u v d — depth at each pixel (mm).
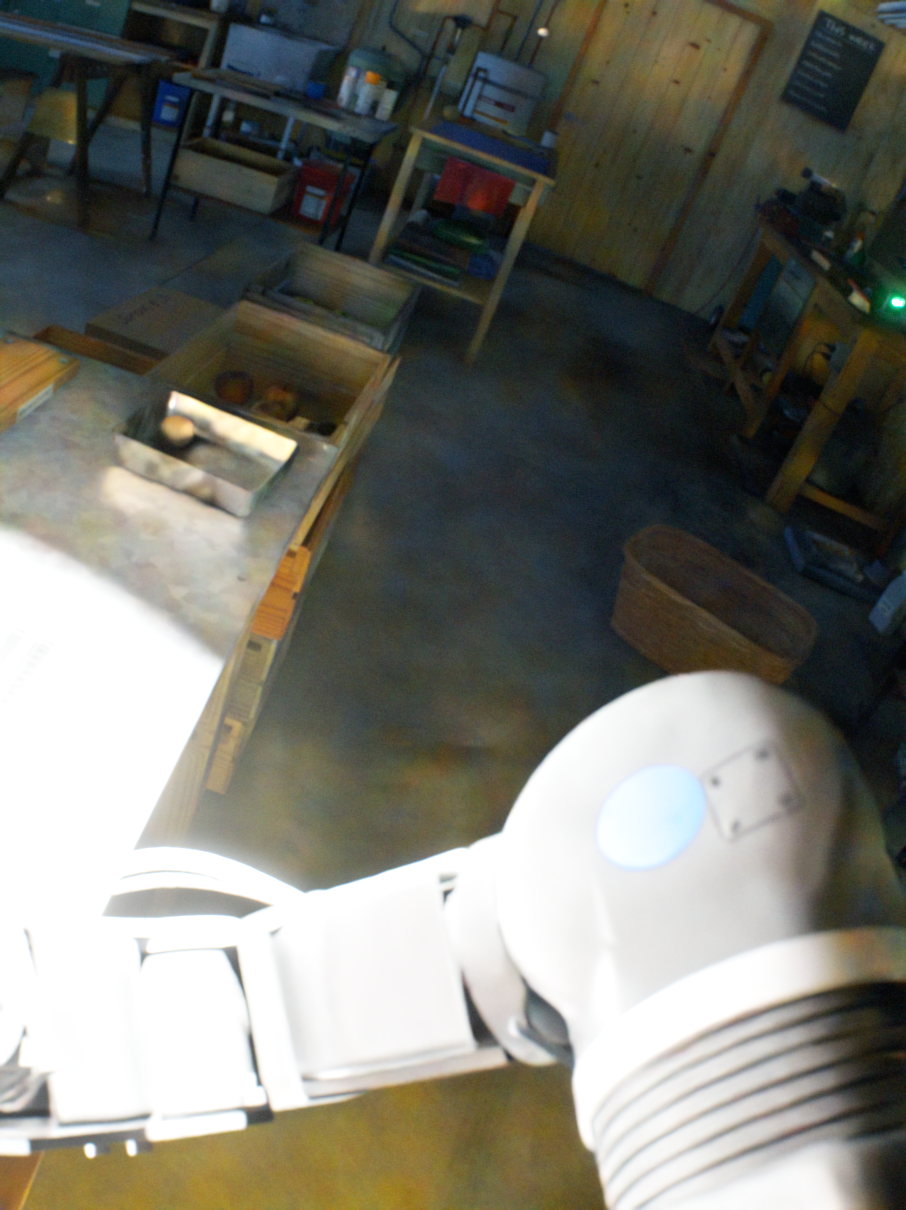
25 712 637
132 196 4551
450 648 2400
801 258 4413
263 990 332
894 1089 170
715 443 4403
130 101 4379
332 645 2250
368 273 2193
